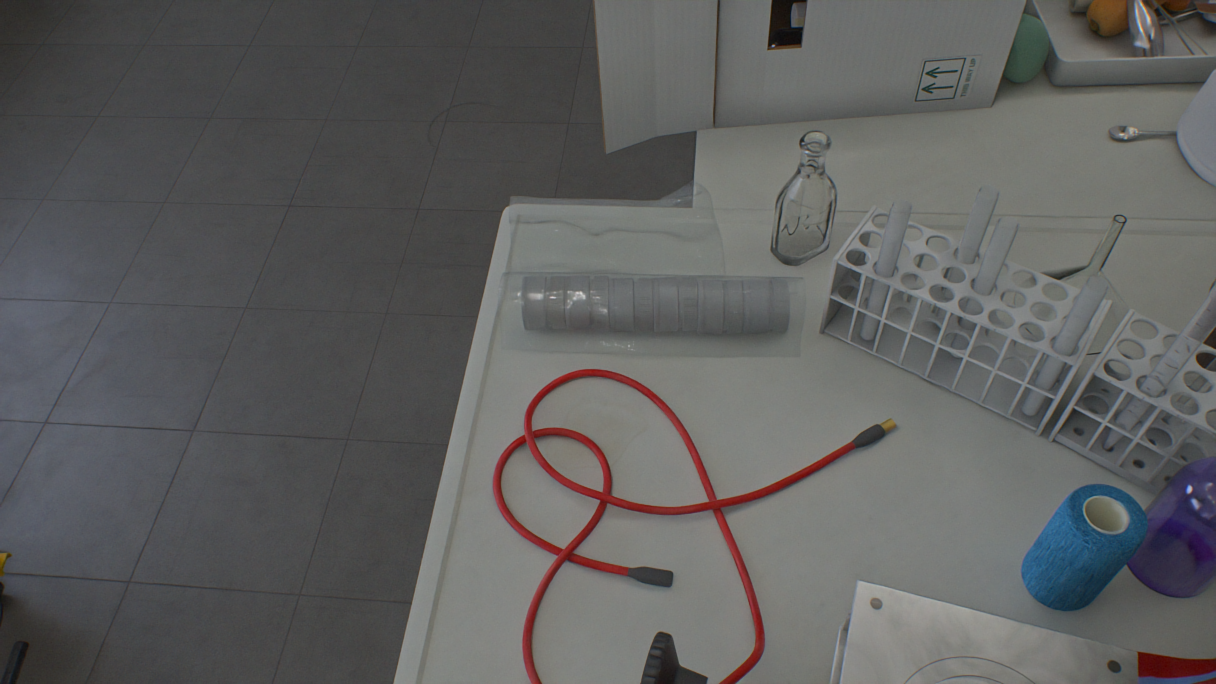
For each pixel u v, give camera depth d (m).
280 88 2.614
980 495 0.736
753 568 0.711
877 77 0.977
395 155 2.408
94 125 2.566
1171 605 0.674
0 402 2.001
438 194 2.308
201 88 2.637
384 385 1.963
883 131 1.002
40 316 2.146
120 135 2.532
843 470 0.757
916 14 0.920
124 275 2.208
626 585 0.710
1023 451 0.757
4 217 2.360
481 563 0.728
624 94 0.950
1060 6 1.111
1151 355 0.688
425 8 2.809
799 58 0.955
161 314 2.125
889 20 0.924
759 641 0.650
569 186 2.295
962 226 0.908
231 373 2.009
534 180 2.317
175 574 1.730
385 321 2.070
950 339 0.821
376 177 2.361
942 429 0.775
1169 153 0.954
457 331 2.039
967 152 0.974
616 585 0.710
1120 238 0.889
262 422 1.925
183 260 2.226
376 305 2.100
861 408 0.792
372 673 1.593
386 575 1.701
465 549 0.737
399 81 2.598
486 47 2.668
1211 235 0.883
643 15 0.890
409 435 1.882
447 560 0.732
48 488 1.861
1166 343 0.812
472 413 0.811
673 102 0.979
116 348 2.072
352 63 2.663
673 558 0.721
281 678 1.598
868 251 0.768
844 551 0.715
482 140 2.422
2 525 1.817
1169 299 0.841
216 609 1.682
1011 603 0.682
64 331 2.113
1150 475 0.722
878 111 1.013
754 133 1.014
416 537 1.744
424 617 0.702
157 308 2.137
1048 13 1.105
